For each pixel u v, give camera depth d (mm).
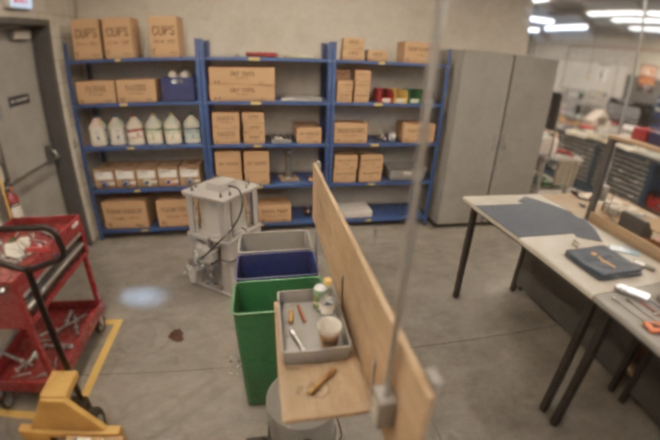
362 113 4085
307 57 3360
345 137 3710
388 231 4086
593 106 7837
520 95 3690
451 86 3696
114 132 3339
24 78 2626
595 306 1624
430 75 611
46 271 1740
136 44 3114
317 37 3674
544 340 2504
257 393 1931
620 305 1460
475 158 3900
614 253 1842
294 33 3619
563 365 1795
